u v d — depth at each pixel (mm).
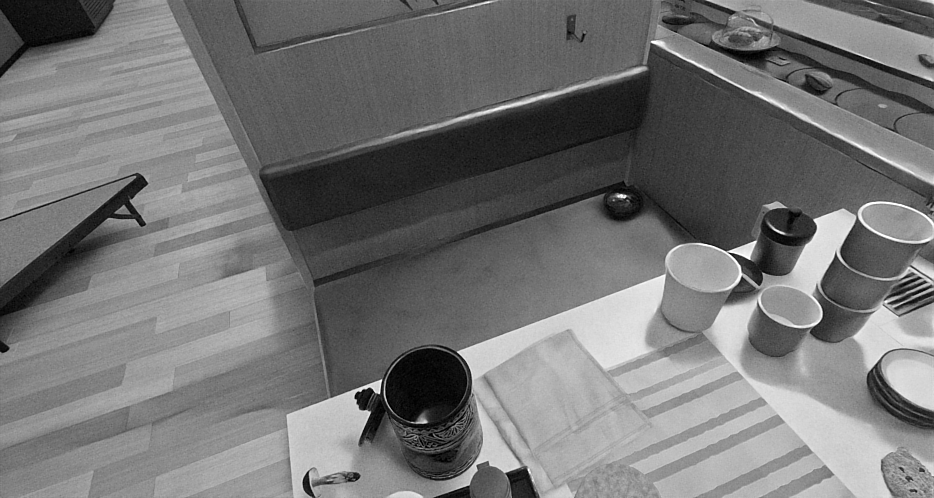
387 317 1146
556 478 571
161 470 1362
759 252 767
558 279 1181
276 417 1449
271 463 1346
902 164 764
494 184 1334
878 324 688
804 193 934
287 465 1337
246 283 1892
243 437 1412
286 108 1007
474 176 1228
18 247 1873
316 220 1140
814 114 895
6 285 1711
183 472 1352
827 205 896
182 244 2114
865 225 556
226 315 1776
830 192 883
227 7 860
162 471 1360
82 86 3667
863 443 572
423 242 1376
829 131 852
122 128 3048
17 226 1981
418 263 1272
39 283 2015
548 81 1190
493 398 657
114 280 1982
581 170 1418
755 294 748
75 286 1979
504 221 1423
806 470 555
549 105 1168
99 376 1628
